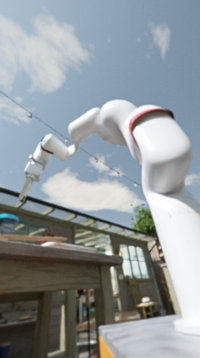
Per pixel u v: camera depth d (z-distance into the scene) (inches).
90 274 24.35
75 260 21.90
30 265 19.14
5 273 17.08
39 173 29.01
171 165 11.38
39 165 29.97
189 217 11.25
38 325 31.52
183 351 6.13
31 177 28.33
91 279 24.07
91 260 23.32
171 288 91.60
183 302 9.66
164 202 12.72
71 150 31.21
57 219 145.53
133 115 14.89
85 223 168.34
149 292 188.48
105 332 12.09
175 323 9.53
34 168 29.04
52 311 109.09
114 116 20.59
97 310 23.55
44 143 29.37
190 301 9.25
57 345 102.21
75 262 22.90
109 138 27.30
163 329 10.50
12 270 17.64
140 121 13.99
